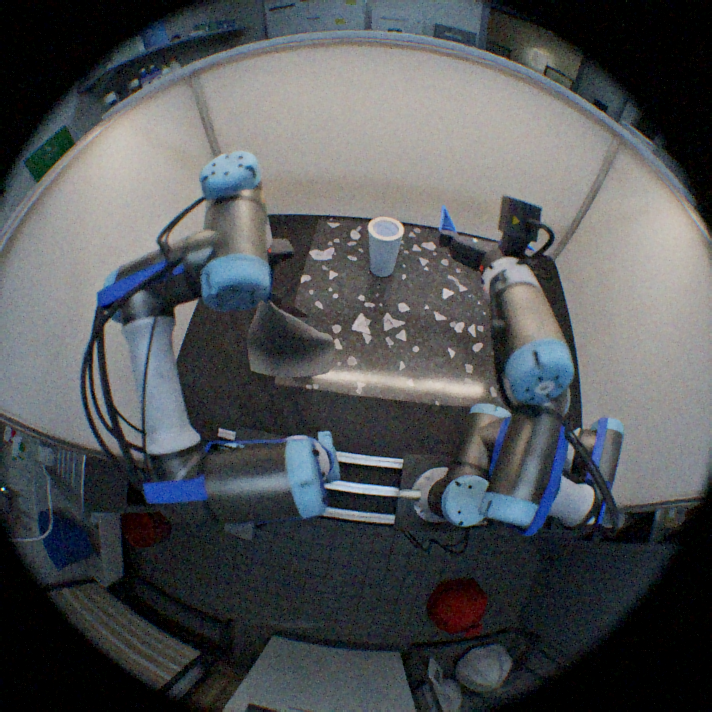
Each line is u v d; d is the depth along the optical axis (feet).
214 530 4.231
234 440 2.141
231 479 0.728
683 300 0.736
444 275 2.767
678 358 0.829
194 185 2.162
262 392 2.375
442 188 2.506
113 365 1.633
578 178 1.715
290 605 3.668
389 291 2.702
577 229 2.260
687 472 0.503
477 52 0.505
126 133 1.013
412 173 2.415
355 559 4.062
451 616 2.719
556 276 2.790
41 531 1.409
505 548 3.912
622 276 1.573
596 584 1.643
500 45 4.225
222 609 3.510
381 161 2.345
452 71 1.223
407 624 3.427
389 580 3.871
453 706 1.204
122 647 0.982
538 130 1.462
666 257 0.867
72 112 1.048
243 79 1.445
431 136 1.961
